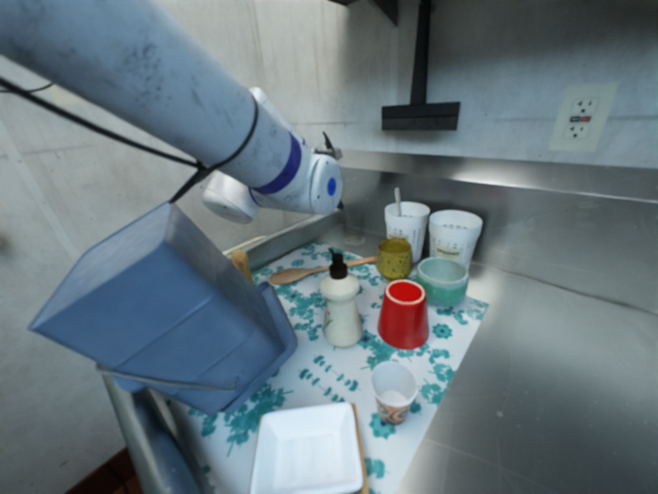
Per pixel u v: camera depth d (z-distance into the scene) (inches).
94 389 34.20
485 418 13.83
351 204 34.99
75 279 11.55
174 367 12.07
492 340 18.18
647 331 17.96
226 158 11.21
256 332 13.64
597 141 19.08
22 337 27.96
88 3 6.19
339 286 16.33
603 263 20.06
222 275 14.06
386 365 14.51
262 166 12.48
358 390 15.62
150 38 7.36
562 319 19.41
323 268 26.93
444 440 13.07
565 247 21.27
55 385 31.07
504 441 12.86
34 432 30.68
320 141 36.97
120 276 9.57
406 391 14.48
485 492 11.25
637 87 17.03
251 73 39.23
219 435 13.92
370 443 13.14
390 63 26.68
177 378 12.37
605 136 18.80
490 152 23.89
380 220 32.79
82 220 29.24
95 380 34.04
